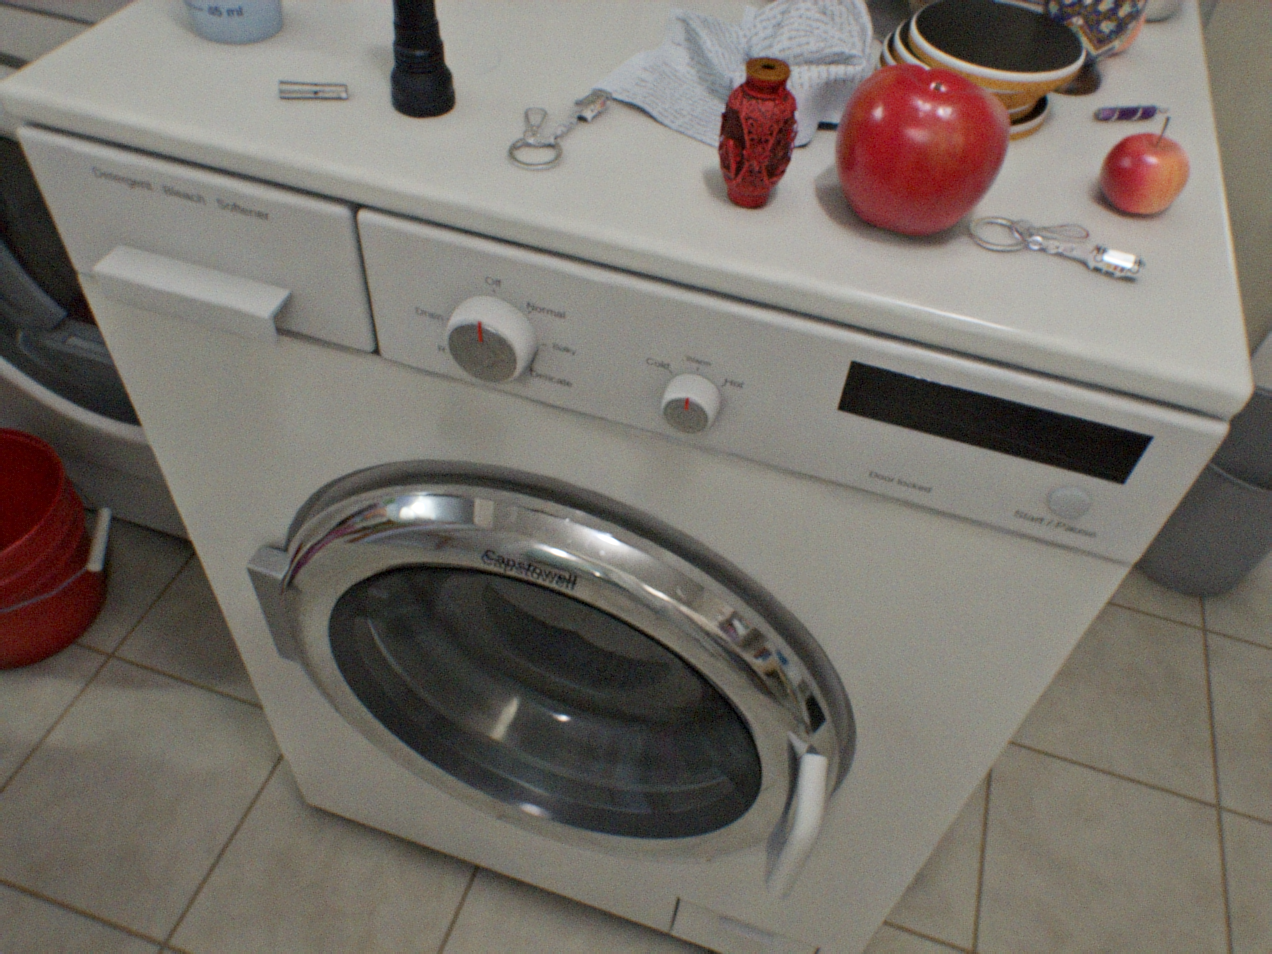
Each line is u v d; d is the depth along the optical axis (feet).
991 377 1.623
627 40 2.158
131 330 2.274
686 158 1.846
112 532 5.157
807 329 1.672
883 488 1.867
